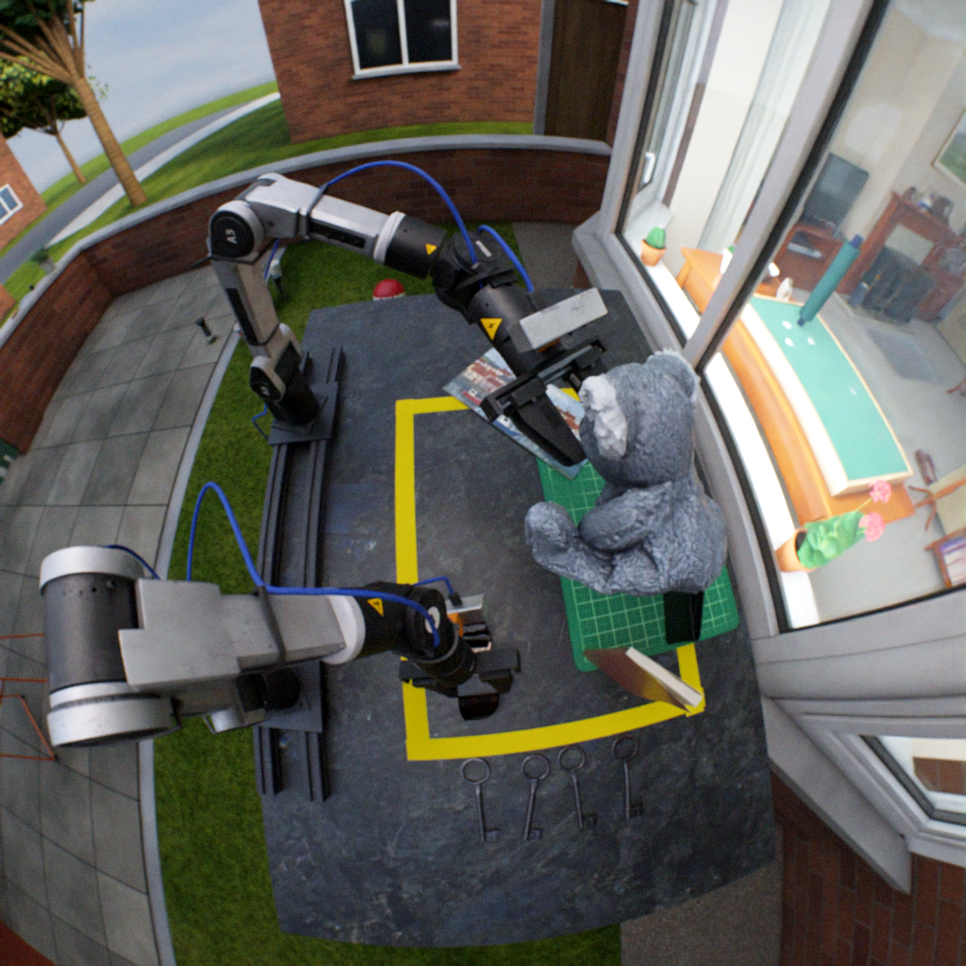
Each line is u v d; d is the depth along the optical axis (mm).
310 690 436
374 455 659
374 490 626
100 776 768
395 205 2303
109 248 1963
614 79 2291
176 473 1487
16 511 1335
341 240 316
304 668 451
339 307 864
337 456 658
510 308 331
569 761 420
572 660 494
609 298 879
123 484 1448
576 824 370
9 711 780
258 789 359
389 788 400
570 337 802
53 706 79
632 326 828
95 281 2106
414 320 829
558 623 521
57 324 1779
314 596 241
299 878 310
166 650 126
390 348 786
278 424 645
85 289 2010
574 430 675
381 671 486
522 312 331
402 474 640
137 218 1839
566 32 1929
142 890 548
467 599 440
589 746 429
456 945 267
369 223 313
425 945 265
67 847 539
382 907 298
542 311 278
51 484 1437
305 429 643
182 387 1749
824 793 427
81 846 567
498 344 348
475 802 392
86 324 2093
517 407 327
